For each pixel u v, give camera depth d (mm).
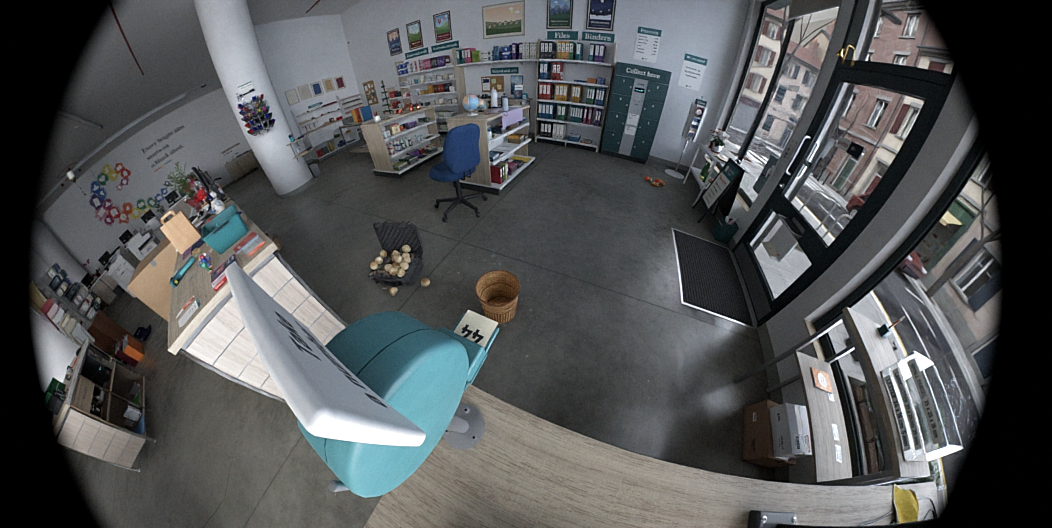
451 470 292
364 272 1886
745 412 951
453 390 176
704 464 829
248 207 3426
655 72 2573
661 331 1448
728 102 2395
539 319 1556
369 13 3441
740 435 884
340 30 3833
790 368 909
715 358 1261
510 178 2867
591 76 3348
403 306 1633
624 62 2938
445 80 4132
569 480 280
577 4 2487
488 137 2310
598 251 2036
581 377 1266
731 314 1492
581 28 2785
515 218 2410
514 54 3377
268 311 61
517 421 350
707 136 3102
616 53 2882
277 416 964
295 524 563
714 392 1103
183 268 599
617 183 3084
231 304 599
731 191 2045
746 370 1160
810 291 901
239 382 639
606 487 267
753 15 1279
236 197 4234
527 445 322
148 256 892
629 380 1231
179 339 372
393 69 4592
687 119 2858
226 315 580
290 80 3476
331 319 1165
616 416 1093
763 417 793
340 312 1578
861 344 345
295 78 3565
